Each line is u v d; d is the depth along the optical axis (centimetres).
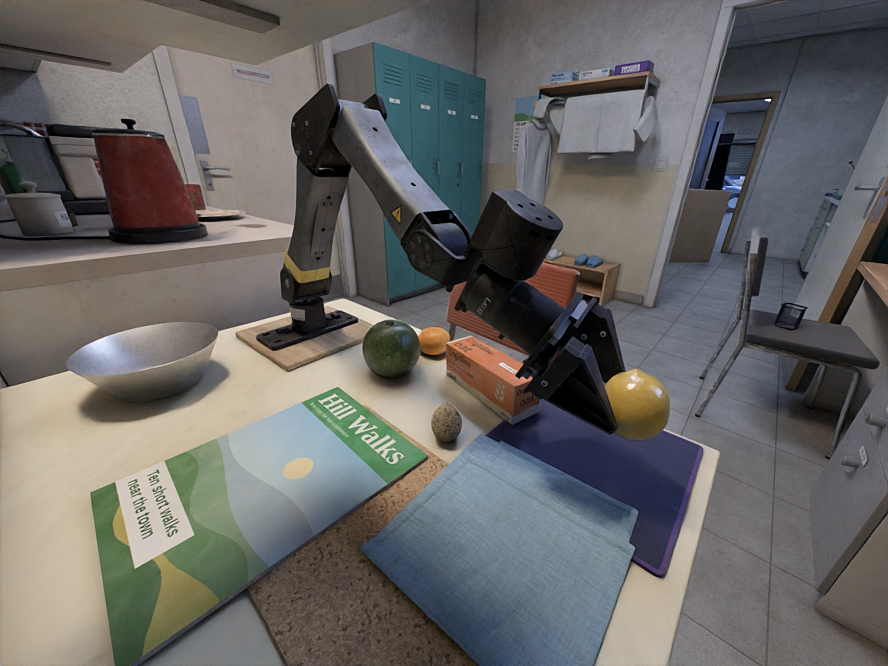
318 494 36.8
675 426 164.6
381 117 45.3
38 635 26.0
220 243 78.8
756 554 109.3
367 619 27.2
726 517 121.0
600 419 34.2
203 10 19.6
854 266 165.0
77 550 31.7
